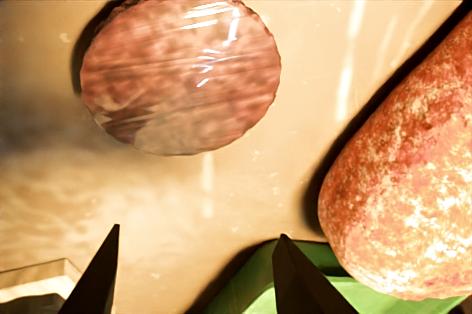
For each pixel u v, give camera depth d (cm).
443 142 20.2
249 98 21.1
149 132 21.5
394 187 21.8
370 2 21.8
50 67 21.6
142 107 20.7
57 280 29.0
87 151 24.8
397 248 21.6
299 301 10.5
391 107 23.5
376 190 22.7
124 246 30.2
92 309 8.8
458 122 19.9
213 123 21.6
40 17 20.1
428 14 22.6
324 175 28.6
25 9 19.8
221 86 20.6
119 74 19.7
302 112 25.2
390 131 23.0
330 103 25.1
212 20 18.9
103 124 21.0
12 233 28.2
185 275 33.3
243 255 32.7
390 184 22.1
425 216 20.4
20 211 27.1
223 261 32.8
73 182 26.1
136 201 27.6
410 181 21.2
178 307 36.3
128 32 18.7
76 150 24.7
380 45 23.3
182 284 34.0
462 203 19.2
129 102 20.5
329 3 21.5
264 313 38.3
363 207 23.3
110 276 9.8
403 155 21.8
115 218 28.4
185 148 22.2
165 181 26.9
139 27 18.7
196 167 26.5
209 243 31.2
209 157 26.2
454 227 19.4
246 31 19.3
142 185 26.9
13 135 23.6
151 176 26.5
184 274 33.2
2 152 24.2
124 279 32.7
